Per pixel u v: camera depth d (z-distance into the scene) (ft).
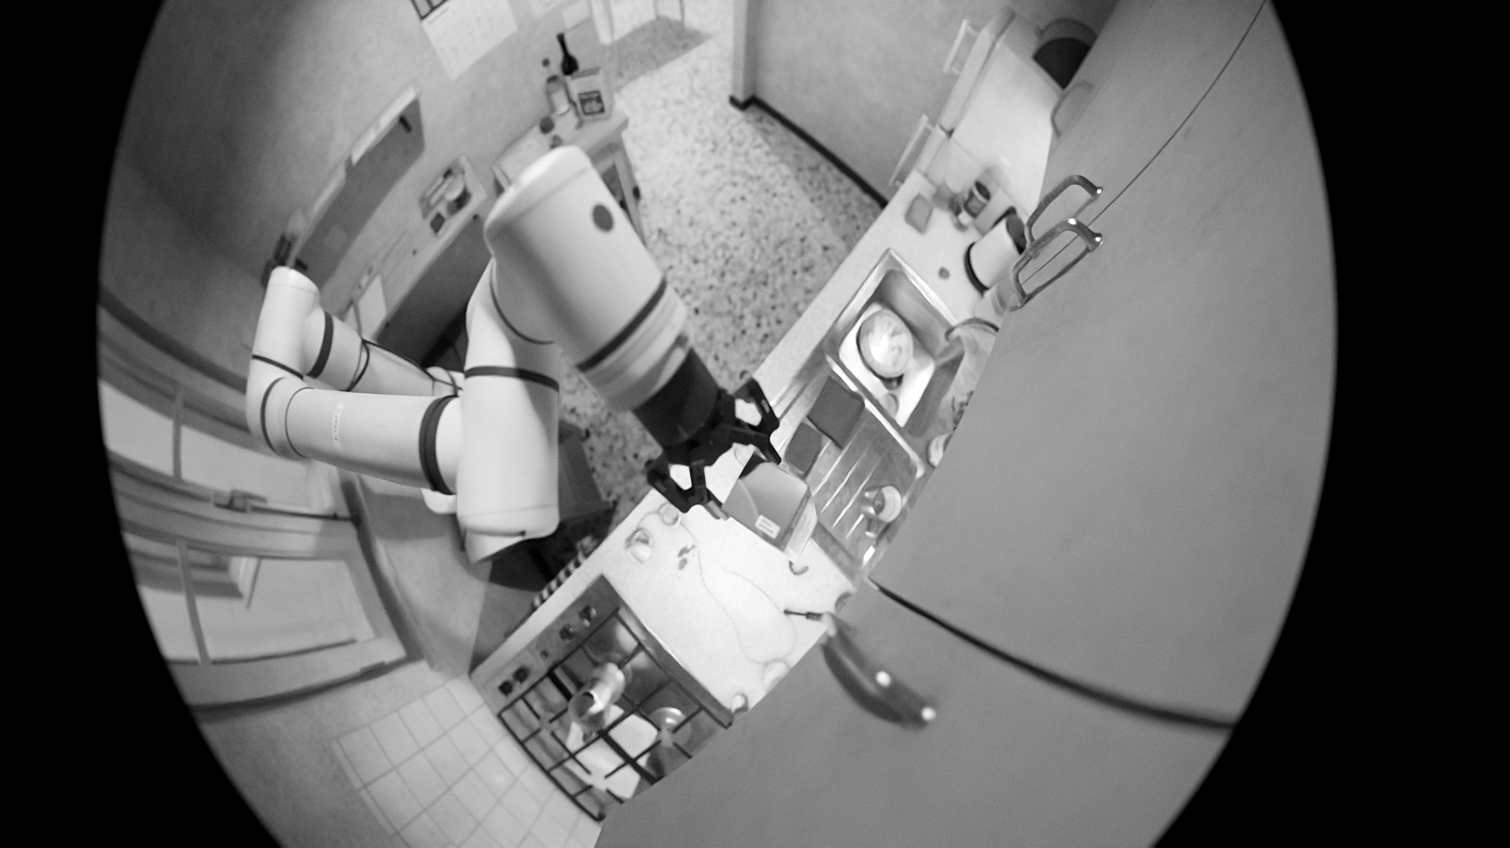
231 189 0.935
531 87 3.837
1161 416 0.248
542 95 4.053
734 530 2.559
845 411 2.781
